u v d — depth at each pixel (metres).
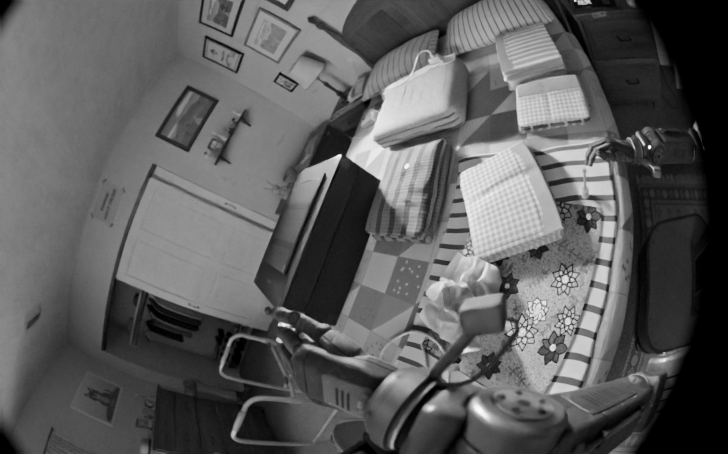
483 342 0.430
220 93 2.421
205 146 2.399
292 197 1.126
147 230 2.142
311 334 0.186
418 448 0.082
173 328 2.559
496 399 0.081
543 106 0.423
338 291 0.899
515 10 0.465
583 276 0.282
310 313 0.845
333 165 0.907
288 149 2.884
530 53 0.432
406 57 1.068
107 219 1.876
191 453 1.047
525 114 0.476
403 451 0.087
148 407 1.456
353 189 0.912
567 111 0.351
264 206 2.774
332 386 0.147
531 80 0.485
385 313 0.731
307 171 1.140
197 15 1.461
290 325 0.213
